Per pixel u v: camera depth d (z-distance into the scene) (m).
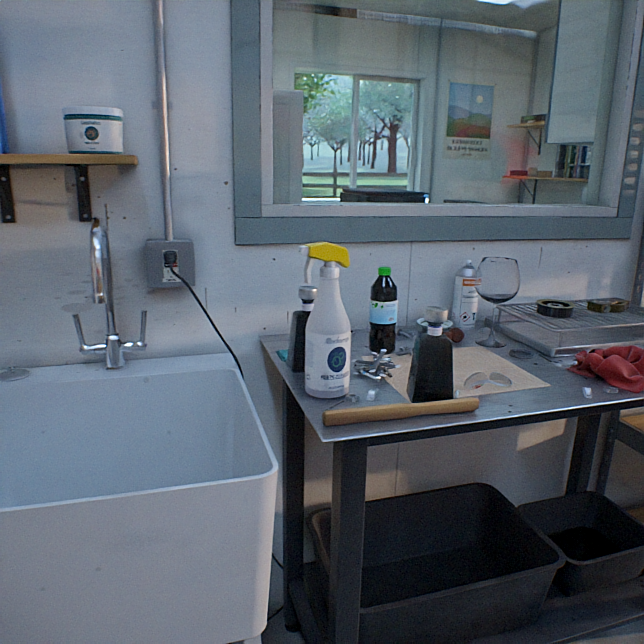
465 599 1.222
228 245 1.317
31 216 1.172
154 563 0.824
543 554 1.362
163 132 1.187
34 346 1.246
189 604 0.870
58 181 1.169
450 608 1.219
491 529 1.575
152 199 1.237
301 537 1.485
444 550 1.605
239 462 1.218
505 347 1.340
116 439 1.232
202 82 1.201
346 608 1.040
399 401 1.016
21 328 1.227
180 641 0.890
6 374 1.182
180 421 1.268
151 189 1.231
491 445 1.732
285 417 1.379
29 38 1.081
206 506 0.818
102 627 0.836
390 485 1.656
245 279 1.352
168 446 1.272
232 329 1.376
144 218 1.243
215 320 1.357
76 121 1.036
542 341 1.381
